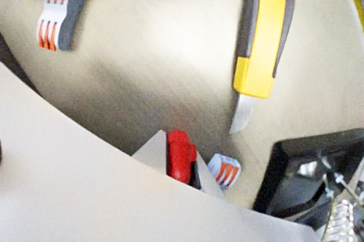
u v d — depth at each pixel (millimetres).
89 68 75
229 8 65
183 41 73
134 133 93
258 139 100
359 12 91
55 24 52
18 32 56
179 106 87
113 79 79
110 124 90
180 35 71
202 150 101
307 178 105
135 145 97
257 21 57
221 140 99
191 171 79
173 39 72
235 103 88
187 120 91
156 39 71
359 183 200
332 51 74
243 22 65
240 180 116
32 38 61
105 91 81
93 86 79
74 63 72
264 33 59
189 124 93
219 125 94
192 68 79
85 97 81
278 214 123
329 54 75
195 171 76
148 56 75
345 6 56
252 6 55
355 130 101
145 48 73
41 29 51
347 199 189
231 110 90
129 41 71
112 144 96
